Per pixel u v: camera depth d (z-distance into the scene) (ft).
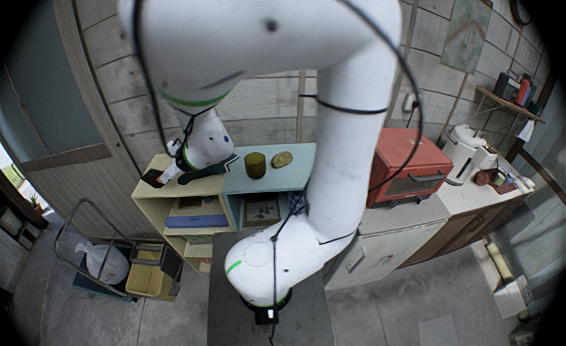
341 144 0.804
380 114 0.701
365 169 0.894
